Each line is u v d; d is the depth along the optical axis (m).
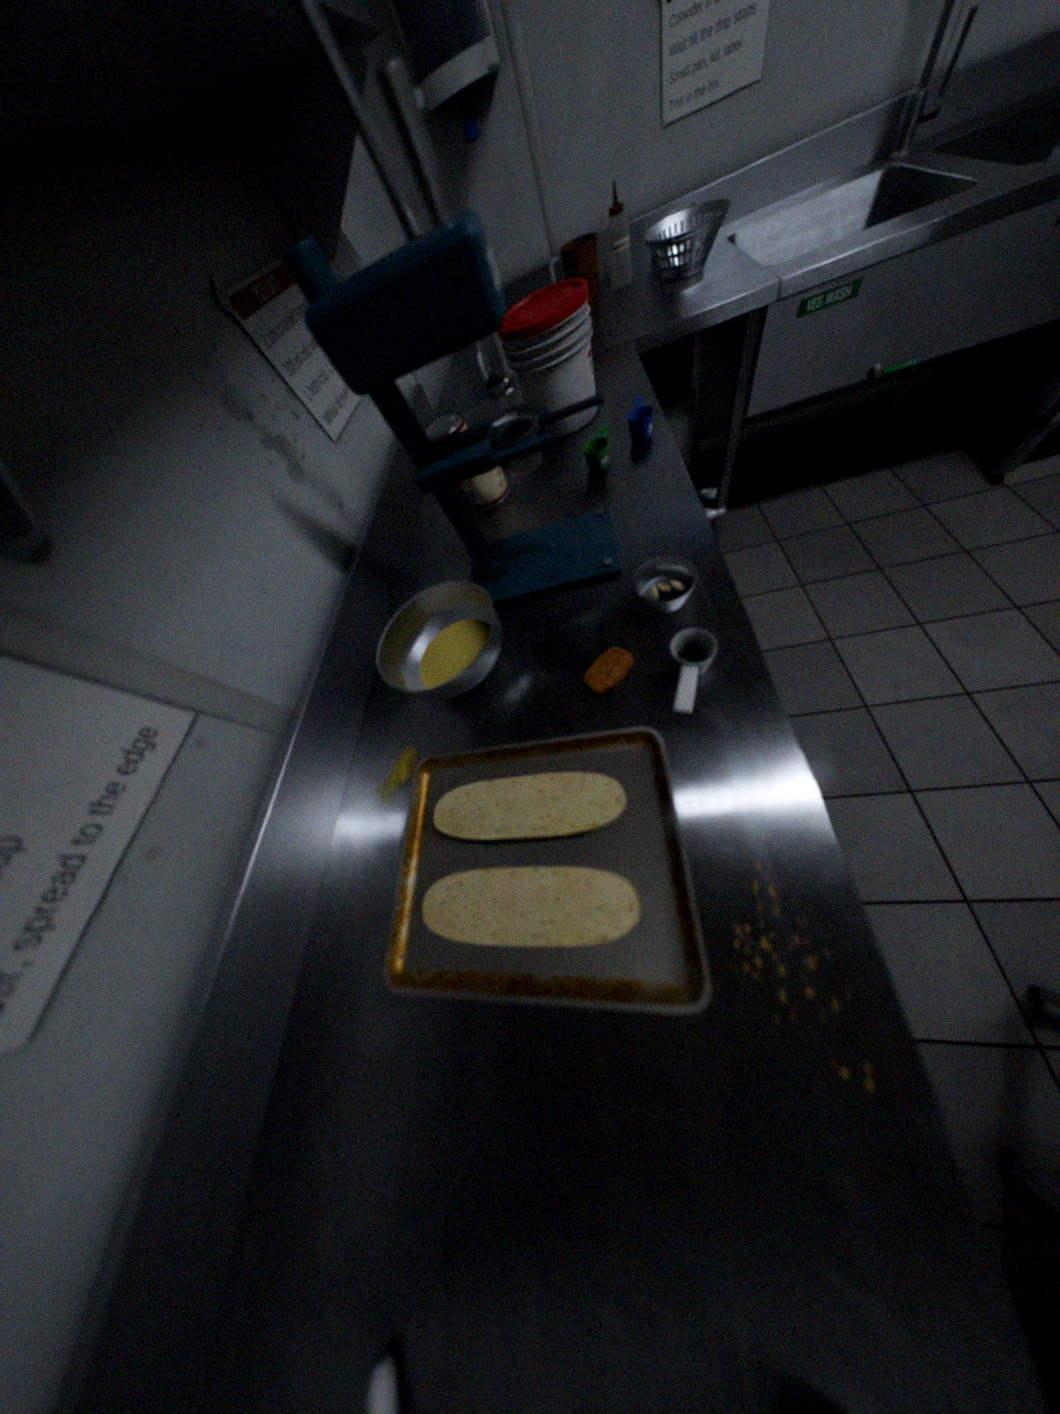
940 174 0.809
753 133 0.936
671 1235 0.233
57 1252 0.232
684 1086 0.264
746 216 1.053
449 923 0.341
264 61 0.387
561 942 0.304
